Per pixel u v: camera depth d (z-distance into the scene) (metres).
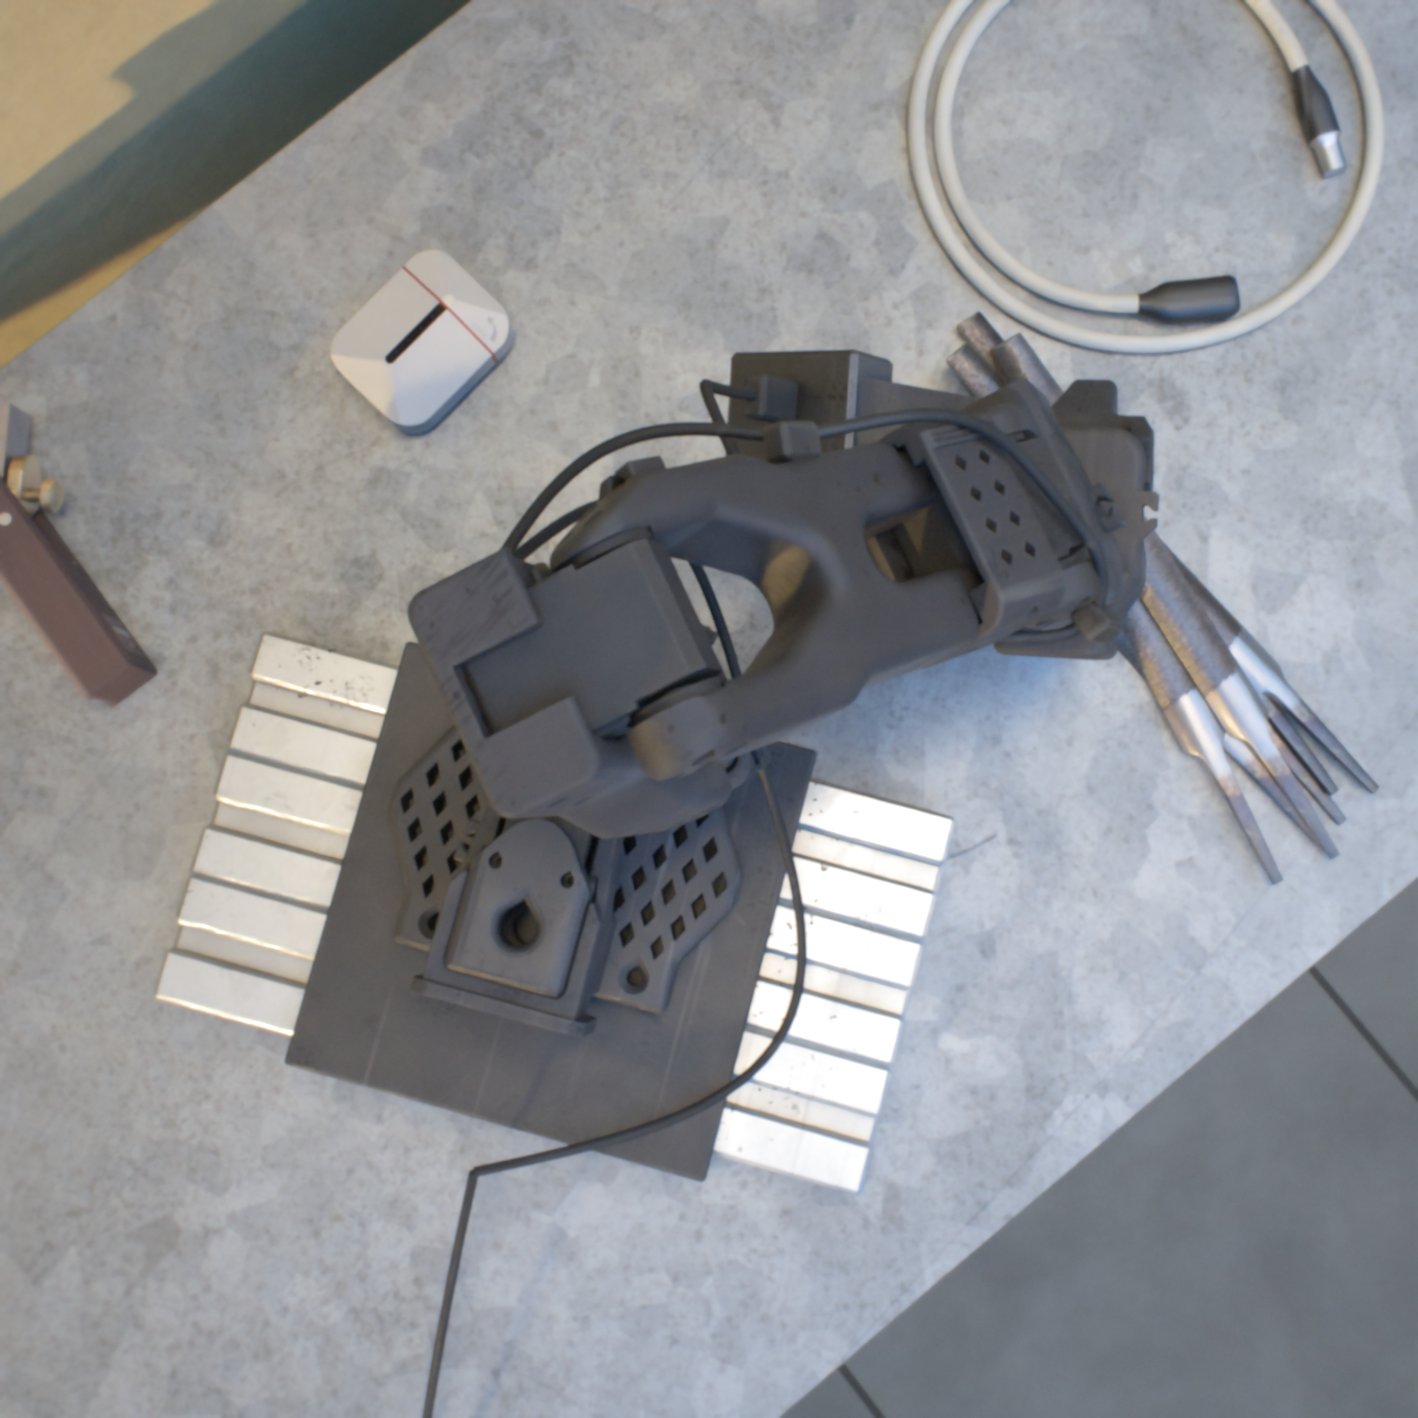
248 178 0.742
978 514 0.490
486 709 0.425
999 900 0.701
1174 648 0.699
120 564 0.725
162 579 0.724
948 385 0.725
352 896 0.662
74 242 0.834
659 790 0.476
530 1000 0.587
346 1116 0.699
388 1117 0.698
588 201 0.737
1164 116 0.735
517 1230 0.692
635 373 0.729
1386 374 0.720
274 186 0.741
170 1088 0.702
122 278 0.739
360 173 0.741
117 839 0.713
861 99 0.739
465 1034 0.655
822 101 0.739
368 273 0.736
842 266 0.731
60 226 0.816
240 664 0.720
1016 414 0.524
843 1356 0.684
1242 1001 0.695
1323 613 0.710
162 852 0.712
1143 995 0.696
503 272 0.735
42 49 0.713
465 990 0.588
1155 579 0.695
